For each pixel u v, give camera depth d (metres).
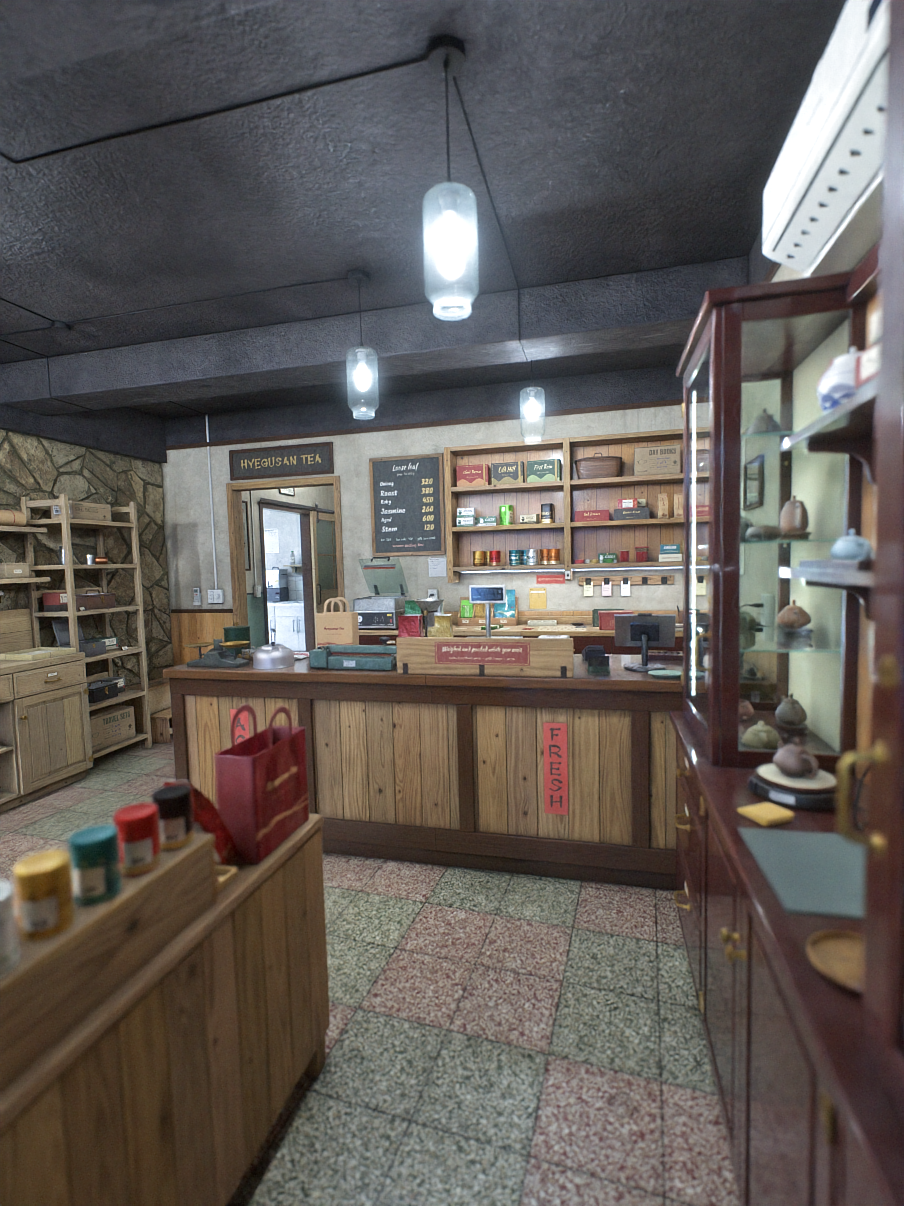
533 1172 1.344
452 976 1.986
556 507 4.451
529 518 4.376
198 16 1.176
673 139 1.913
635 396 4.257
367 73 1.617
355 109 1.750
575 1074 1.596
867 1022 0.664
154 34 1.213
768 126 1.867
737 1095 1.208
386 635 4.407
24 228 2.307
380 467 4.780
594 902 2.391
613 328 2.836
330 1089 1.571
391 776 2.724
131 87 1.649
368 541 4.869
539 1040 1.712
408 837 2.702
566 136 1.886
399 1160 1.379
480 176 2.071
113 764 4.264
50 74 1.598
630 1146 1.397
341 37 1.510
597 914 2.310
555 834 2.551
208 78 1.625
